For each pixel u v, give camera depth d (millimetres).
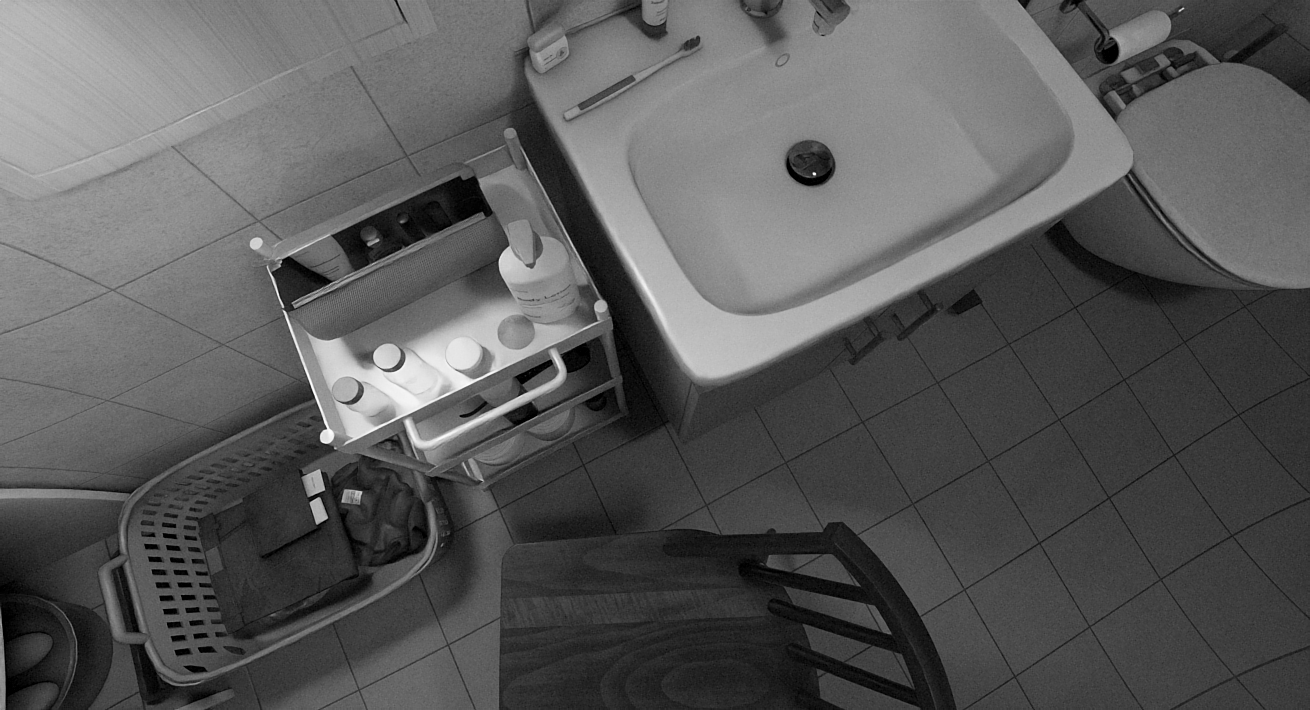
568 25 818
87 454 1157
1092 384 1580
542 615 1005
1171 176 1237
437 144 896
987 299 1638
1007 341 1608
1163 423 1554
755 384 959
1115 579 1453
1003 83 869
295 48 660
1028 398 1569
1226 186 1230
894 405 1561
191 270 875
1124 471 1522
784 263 873
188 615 1277
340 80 727
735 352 712
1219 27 1507
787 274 868
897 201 901
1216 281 1260
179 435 1266
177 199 756
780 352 715
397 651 1399
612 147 782
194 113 667
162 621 1216
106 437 1138
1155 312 1634
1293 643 1425
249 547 1364
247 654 1309
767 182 909
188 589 1310
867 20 871
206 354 1070
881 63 942
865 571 688
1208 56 1327
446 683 1383
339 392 744
